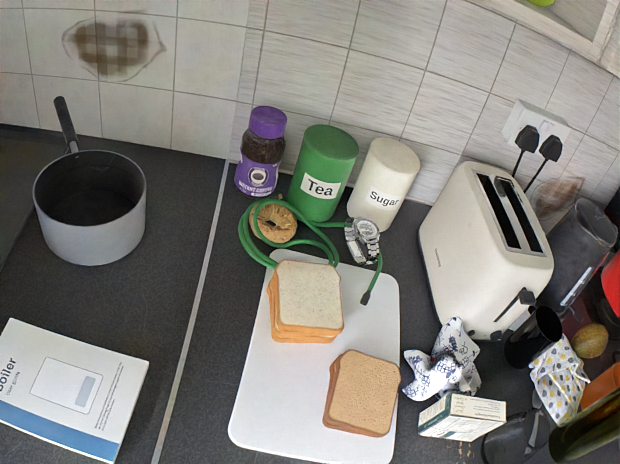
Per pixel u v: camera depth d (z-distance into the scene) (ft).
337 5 1.947
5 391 1.673
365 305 1.987
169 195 2.621
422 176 2.485
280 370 1.783
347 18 1.978
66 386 1.710
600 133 1.686
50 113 2.986
